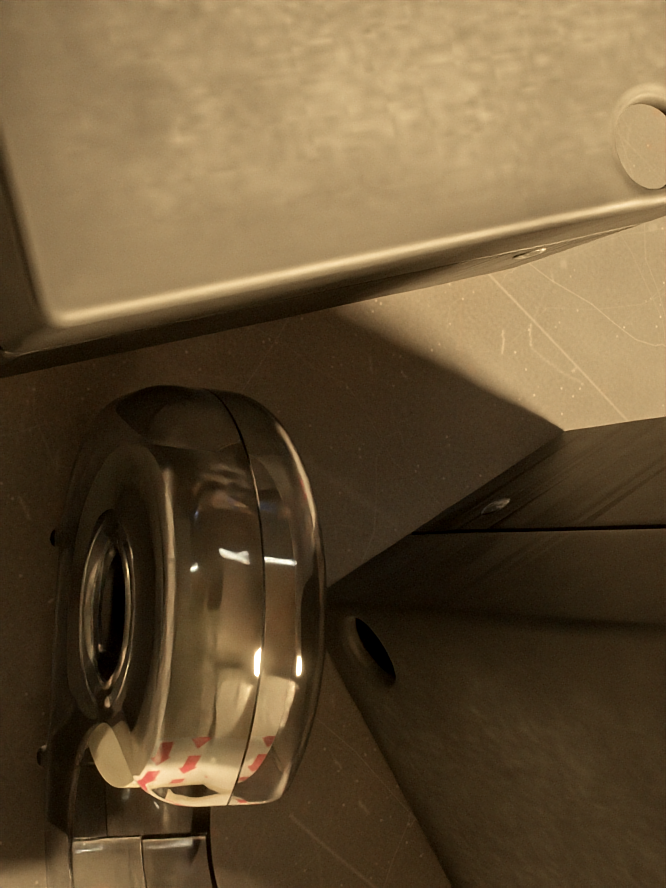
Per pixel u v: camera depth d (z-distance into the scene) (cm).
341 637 27.1
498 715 22.9
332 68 20.5
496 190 21.6
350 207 20.4
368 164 20.6
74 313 18.6
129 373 26.8
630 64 22.8
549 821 23.3
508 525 25.9
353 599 26.3
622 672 19.0
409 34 21.0
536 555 23.3
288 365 28.3
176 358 27.3
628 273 32.1
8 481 25.7
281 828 27.6
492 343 30.4
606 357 31.7
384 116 20.8
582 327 31.5
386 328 29.3
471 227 21.3
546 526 24.6
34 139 18.5
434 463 29.6
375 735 28.2
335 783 28.1
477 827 26.1
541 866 24.6
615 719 19.8
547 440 30.9
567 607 20.3
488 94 21.6
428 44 21.2
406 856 28.7
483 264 26.6
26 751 25.5
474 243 21.5
